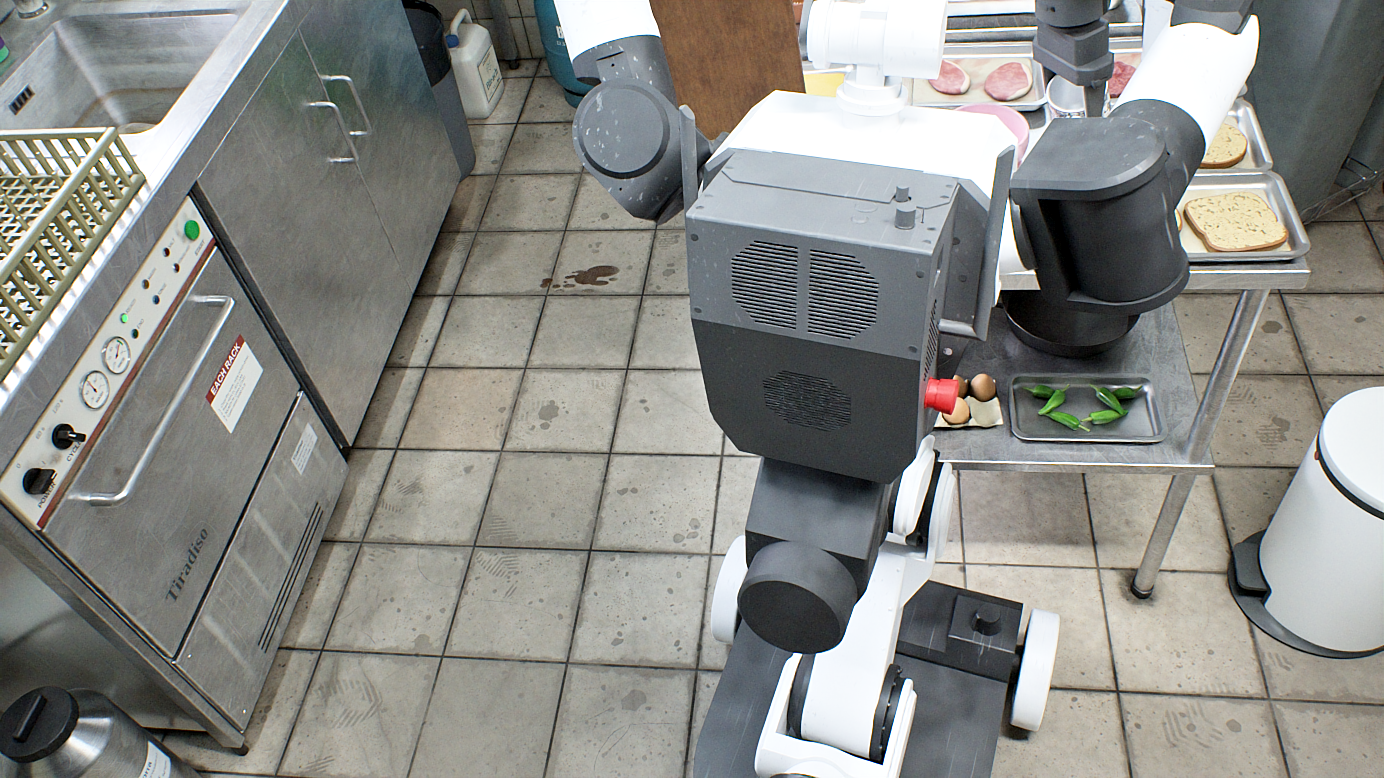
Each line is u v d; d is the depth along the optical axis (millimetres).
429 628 2117
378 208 2424
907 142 933
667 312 2640
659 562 2161
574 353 2581
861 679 1564
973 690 1736
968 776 1645
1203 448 1655
